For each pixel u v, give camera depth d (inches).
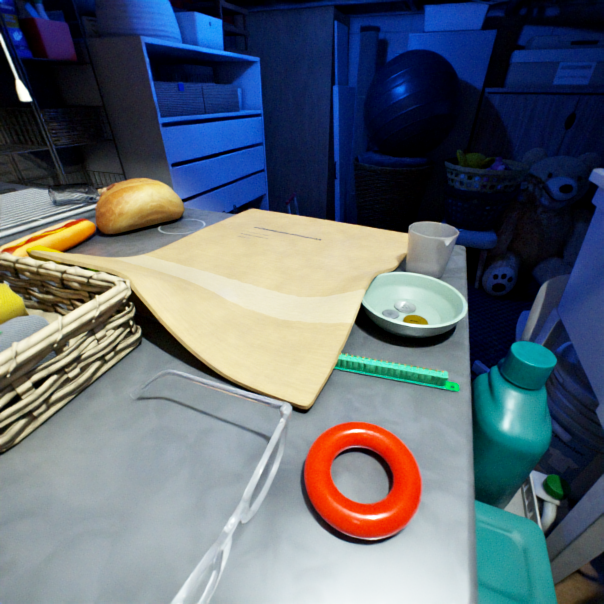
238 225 23.32
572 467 34.66
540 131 90.70
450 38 86.74
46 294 13.28
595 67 81.87
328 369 10.74
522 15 93.08
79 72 58.97
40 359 8.96
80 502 7.68
